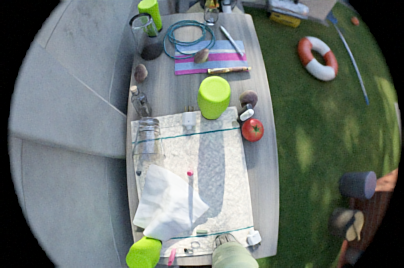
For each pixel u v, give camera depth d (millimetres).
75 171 304
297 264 1228
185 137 476
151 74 509
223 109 390
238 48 514
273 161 475
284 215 1321
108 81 472
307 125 1454
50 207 199
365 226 1035
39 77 151
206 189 455
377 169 1385
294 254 1251
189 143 474
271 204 455
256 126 443
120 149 472
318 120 1440
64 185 257
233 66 515
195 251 425
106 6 363
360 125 1479
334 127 1461
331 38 1679
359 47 1716
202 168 464
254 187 462
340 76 1571
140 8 403
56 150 244
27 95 131
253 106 482
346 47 1665
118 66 533
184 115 470
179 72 508
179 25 539
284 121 1453
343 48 1665
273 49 1577
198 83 506
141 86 502
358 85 1559
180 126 481
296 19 1493
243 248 315
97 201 378
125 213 540
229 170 465
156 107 492
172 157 467
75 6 223
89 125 312
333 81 1531
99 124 355
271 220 447
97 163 406
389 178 1145
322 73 1416
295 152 1411
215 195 453
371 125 1488
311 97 1502
